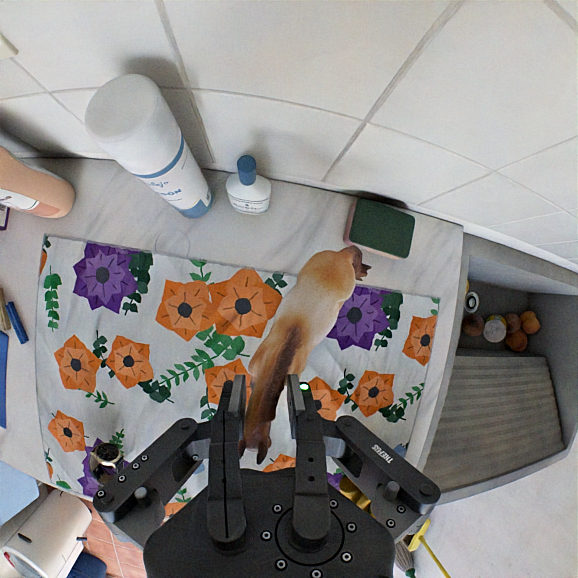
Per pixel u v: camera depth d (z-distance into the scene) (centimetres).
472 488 43.9
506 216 30.1
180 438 10.0
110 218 32.5
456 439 51.3
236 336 34.6
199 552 5.4
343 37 11.2
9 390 30.0
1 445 29.2
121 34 11.1
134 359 33.0
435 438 50.9
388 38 10.6
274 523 6.6
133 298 33.0
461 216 35.1
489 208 29.4
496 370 63.1
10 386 30.0
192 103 19.4
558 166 15.6
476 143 17.5
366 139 21.6
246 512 7.0
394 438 37.6
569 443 49.7
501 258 43.5
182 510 6.8
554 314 68.7
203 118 21.6
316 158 27.2
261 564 5.2
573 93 8.4
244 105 19.2
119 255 32.7
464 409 55.4
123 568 111.0
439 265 38.3
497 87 11.2
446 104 14.4
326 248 36.1
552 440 52.4
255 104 18.9
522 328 76.8
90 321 32.2
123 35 11.2
